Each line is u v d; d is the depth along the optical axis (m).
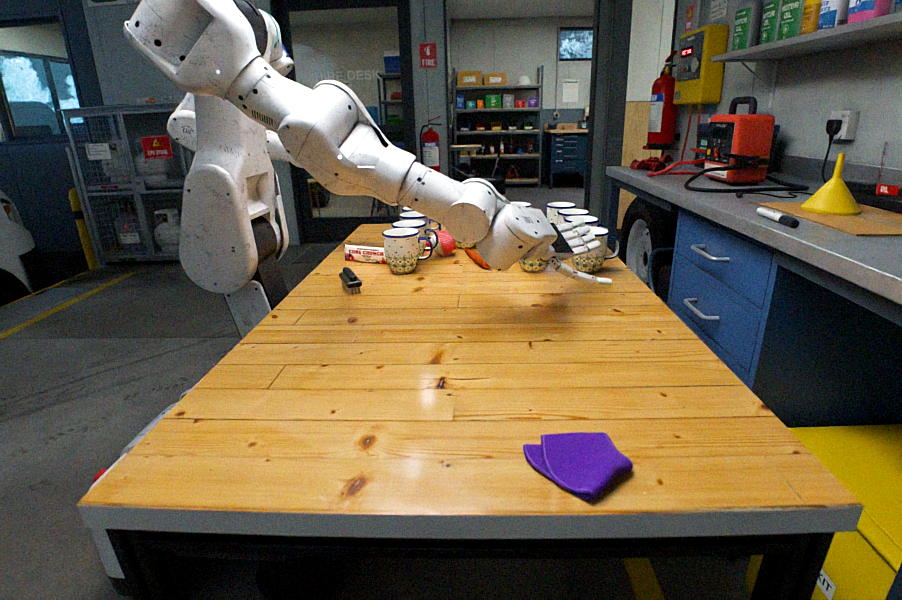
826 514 0.440
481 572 1.236
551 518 0.448
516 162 8.168
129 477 0.503
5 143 4.314
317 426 0.588
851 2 1.211
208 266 0.977
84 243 4.336
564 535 0.455
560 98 7.801
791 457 0.507
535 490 0.478
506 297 0.992
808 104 1.617
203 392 0.666
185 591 0.563
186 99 1.146
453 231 0.811
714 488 0.470
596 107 4.126
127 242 4.159
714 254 1.217
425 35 3.962
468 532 0.457
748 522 0.445
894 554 0.724
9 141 4.307
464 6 6.580
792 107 1.702
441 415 0.605
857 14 1.193
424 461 0.523
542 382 0.673
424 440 0.558
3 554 1.286
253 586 1.204
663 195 1.441
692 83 2.272
